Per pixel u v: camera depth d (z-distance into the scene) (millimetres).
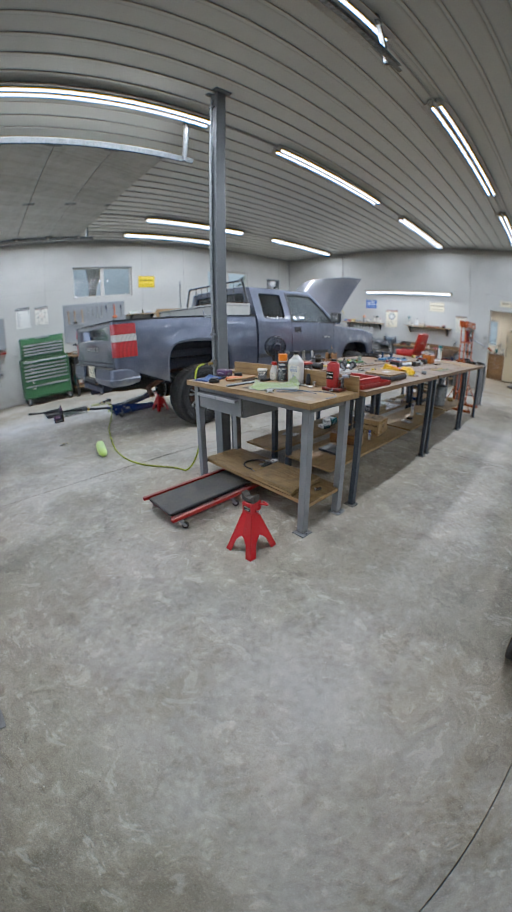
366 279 8814
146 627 1421
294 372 2296
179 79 1639
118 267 7066
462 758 740
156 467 3168
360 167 3375
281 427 4302
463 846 434
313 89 1832
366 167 3369
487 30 620
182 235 6968
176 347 4194
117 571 1785
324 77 1639
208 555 1951
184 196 4545
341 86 1741
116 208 4657
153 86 1689
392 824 579
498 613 1351
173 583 1717
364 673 1172
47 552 1896
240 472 2564
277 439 2913
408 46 1061
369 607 1523
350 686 1121
